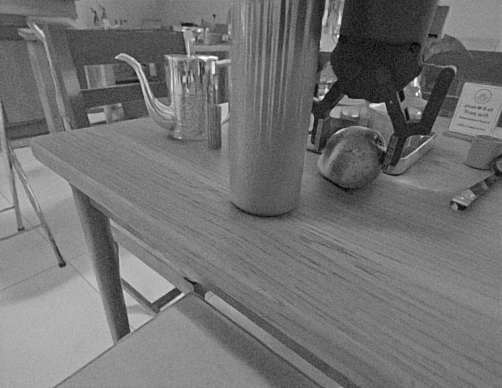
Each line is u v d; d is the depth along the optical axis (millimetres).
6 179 1976
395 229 298
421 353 181
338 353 189
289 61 236
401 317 204
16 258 1332
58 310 1104
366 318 202
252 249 260
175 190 347
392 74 278
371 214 321
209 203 325
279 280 229
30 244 1419
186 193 342
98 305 1133
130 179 366
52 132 2128
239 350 503
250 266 241
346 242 275
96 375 456
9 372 903
